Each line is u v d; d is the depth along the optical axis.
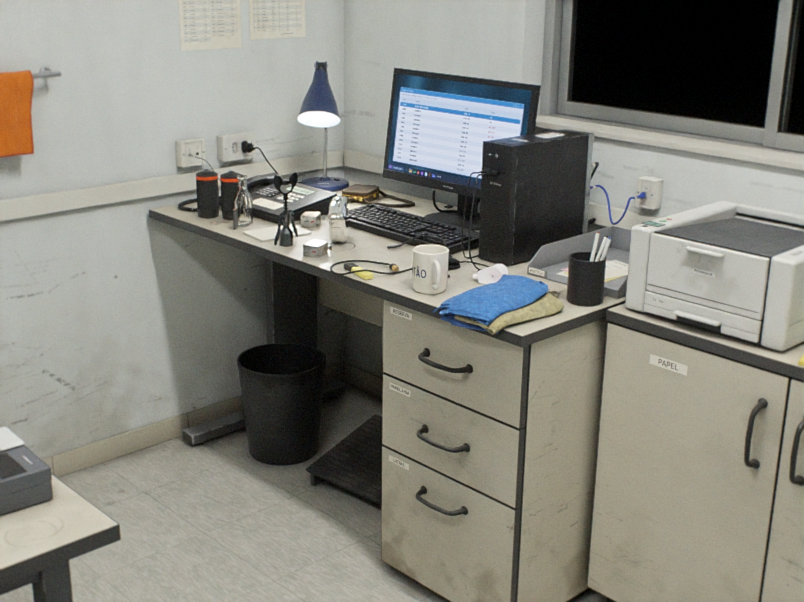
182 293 3.268
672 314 2.199
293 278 3.425
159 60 3.029
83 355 3.085
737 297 2.087
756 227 2.330
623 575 2.419
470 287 2.431
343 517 2.920
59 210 2.907
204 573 2.653
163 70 3.045
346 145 3.561
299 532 2.843
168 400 3.327
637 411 2.295
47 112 2.840
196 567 2.677
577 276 2.298
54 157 2.883
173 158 3.135
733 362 2.100
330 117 3.214
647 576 2.369
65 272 2.985
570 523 2.438
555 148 2.598
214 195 2.984
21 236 2.872
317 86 3.148
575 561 2.491
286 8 3.282
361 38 3.401
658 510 2.309
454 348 2.312
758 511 2.128
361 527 2.871
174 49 3.053
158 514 2.922
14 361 2.943
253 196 3.104
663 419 2.250
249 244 2.760
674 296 2.189
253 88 3.269
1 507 1.436
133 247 3.114
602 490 2.412
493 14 2.991
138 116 3.025
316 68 3.182
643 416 2.286
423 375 2.404
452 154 2.917
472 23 3.053
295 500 3.005
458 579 2.462
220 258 3.335
